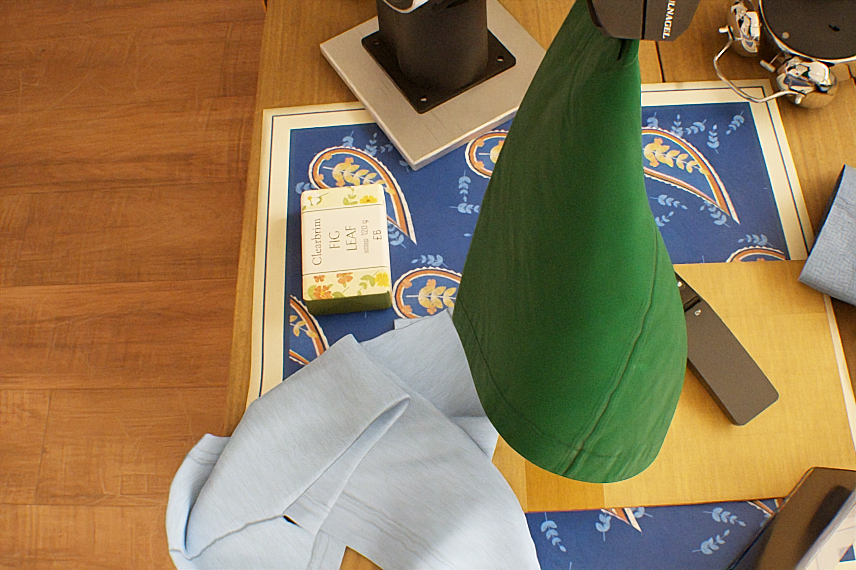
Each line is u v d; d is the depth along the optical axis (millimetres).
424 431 597
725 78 713
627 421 464
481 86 733
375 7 794
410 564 557
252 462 595
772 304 642
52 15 1902
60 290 1589
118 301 1572
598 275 413
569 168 391
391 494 581
